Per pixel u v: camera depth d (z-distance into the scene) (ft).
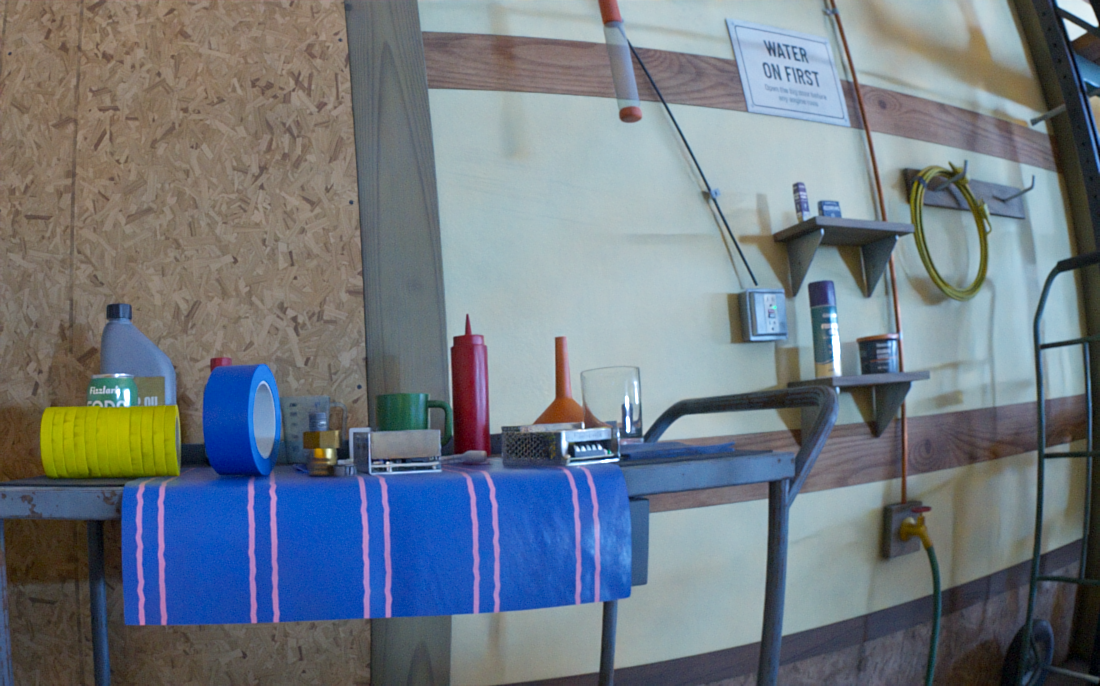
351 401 4.301
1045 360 4.617
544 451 2.667
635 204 4.865
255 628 4.201
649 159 4.891
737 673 4.522
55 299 4.400
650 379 4.756
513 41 4.983
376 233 4.419
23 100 4.521
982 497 4.544
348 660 4.168
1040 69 4.815
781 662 4.511
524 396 4.773
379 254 4.408
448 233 4.881
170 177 4.446
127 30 4.543
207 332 4.358
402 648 4.200
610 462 2.604
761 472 2.390
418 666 4.187
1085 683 3.669
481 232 4.876
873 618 4.499
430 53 4.988
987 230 4.756
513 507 2.351
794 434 4.672
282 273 4.376
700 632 4.580
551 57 4.966
